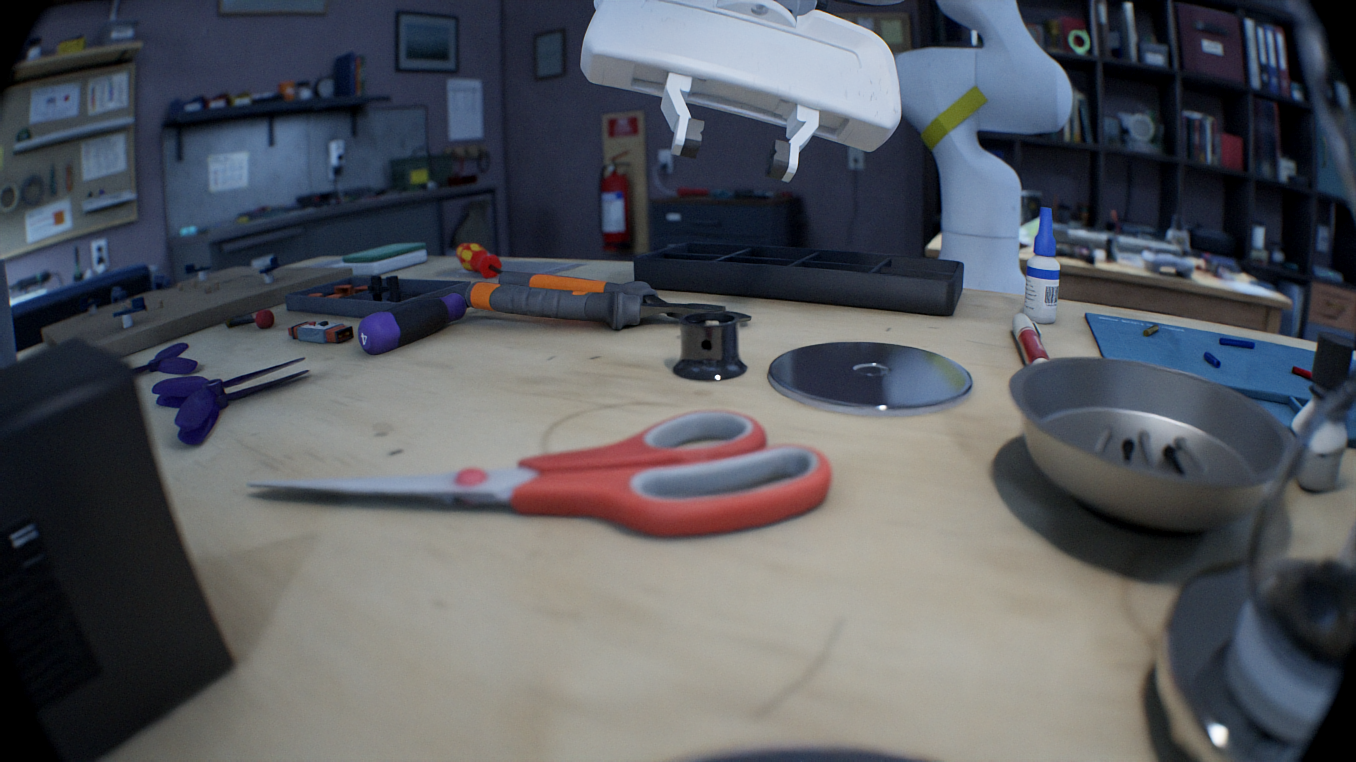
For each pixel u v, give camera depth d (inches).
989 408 11.03
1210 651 3.76
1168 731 3.78
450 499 8.21
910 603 6.21
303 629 5.75
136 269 40.65
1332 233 69.62
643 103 130.99
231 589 6.21
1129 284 59.36
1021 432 9.97
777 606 6.36
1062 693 4.61
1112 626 5.28
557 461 8.70
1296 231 68.83
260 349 16.67
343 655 5.46
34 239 56.81
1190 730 3.21
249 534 7.41
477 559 7.24
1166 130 79.34
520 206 153.47
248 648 5.31
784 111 15.31
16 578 2.77
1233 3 58.66
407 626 6.00
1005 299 19.63
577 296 16.77
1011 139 86.36
